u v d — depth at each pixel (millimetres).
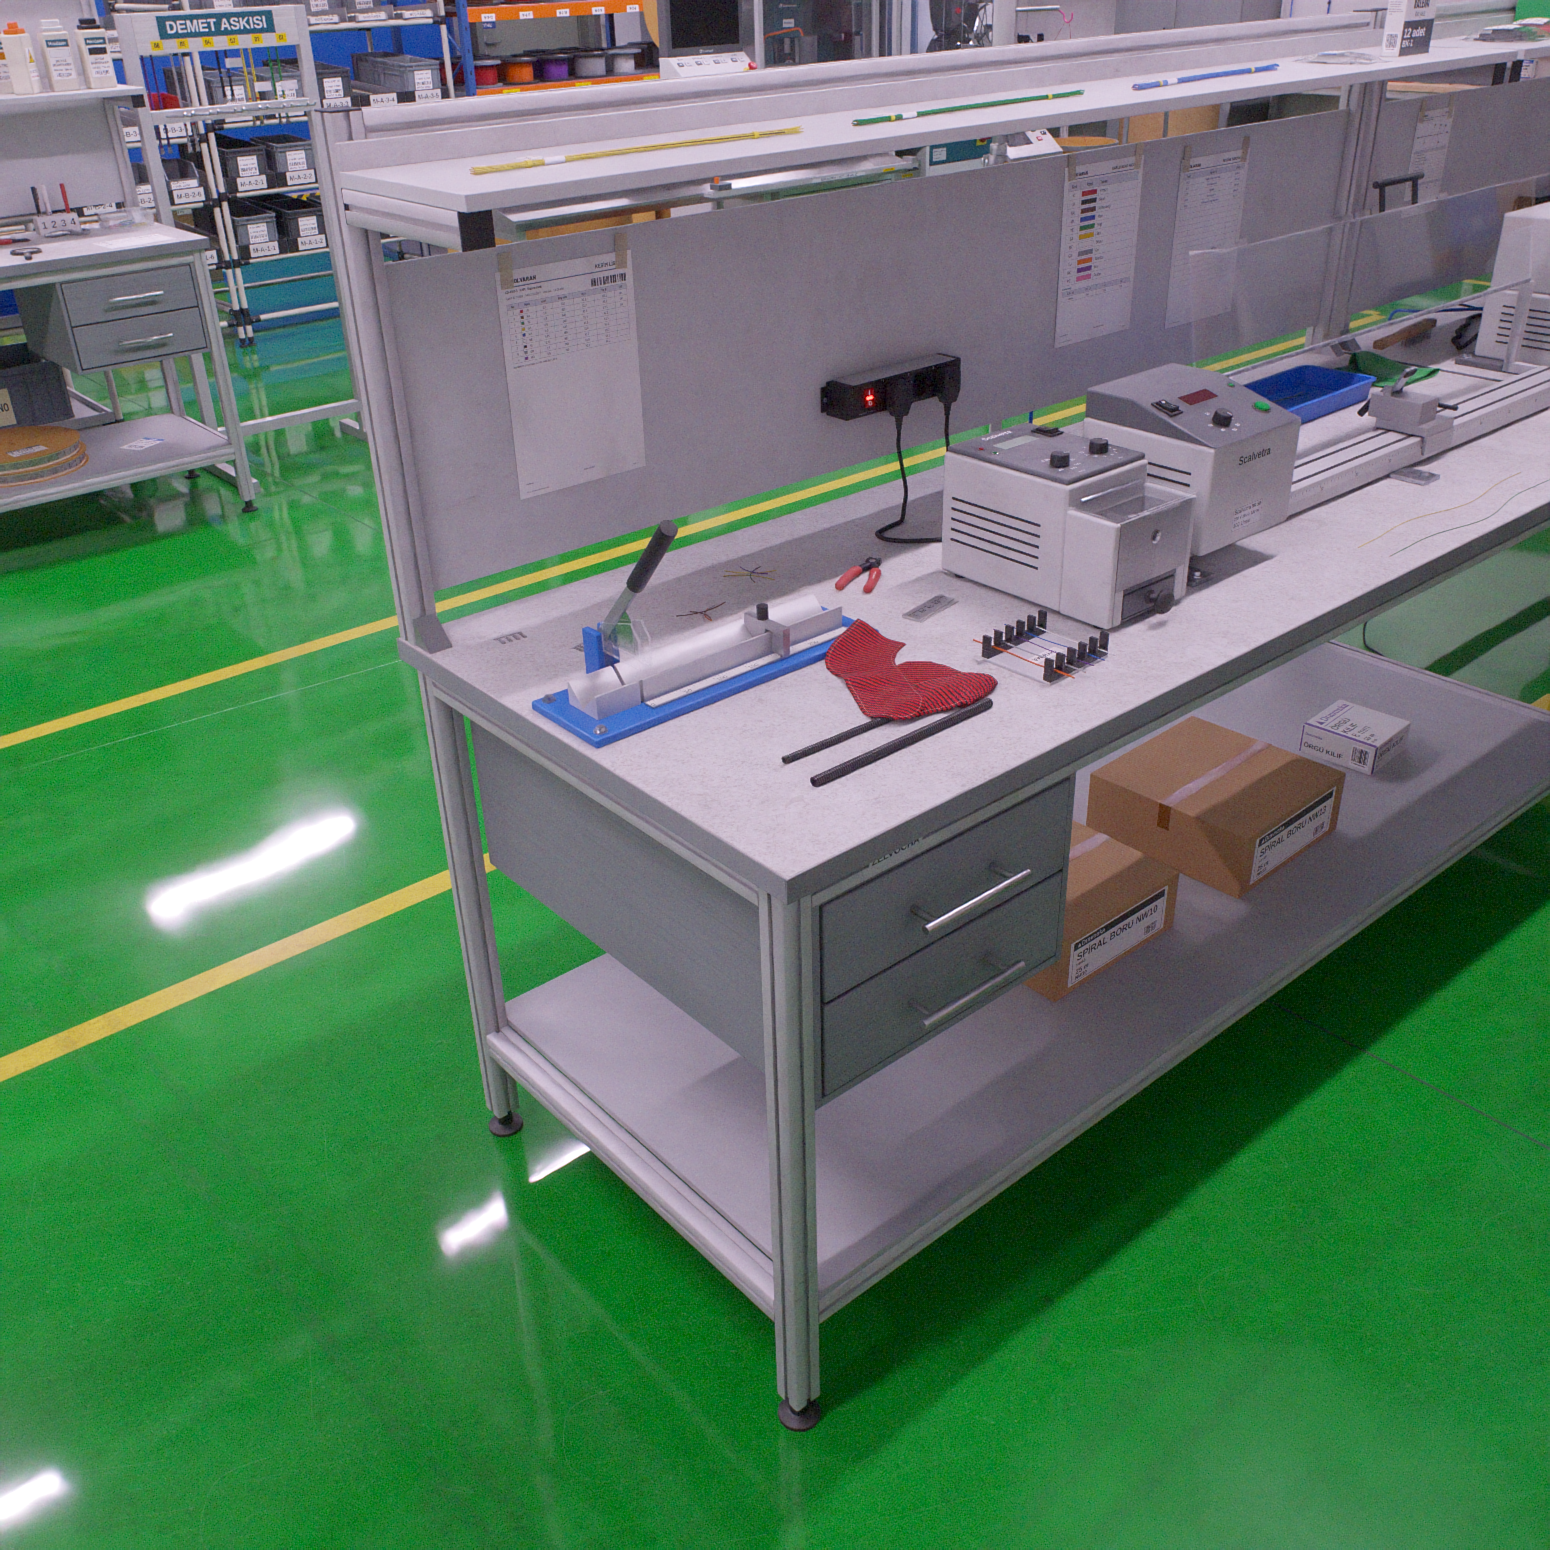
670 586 2129
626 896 1851
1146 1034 2220
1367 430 2681
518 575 4521
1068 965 2278
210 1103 2475
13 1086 2527
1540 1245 2127
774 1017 1598
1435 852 2629
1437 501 2344
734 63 6021
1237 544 2207
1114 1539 1757
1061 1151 2319
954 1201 1948
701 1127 2074
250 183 7018
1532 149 3467
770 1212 1931
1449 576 2242
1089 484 1927
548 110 1828
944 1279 2105
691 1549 1762
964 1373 1966
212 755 3558
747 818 1559
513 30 12065
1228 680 1877
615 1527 1790
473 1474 1858
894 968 1671
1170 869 2408
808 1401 1907
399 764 3490
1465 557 2202
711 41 5972
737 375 2178
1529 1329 2001
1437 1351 1975
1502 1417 1885
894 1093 2123
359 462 5576
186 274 4705
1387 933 2792
